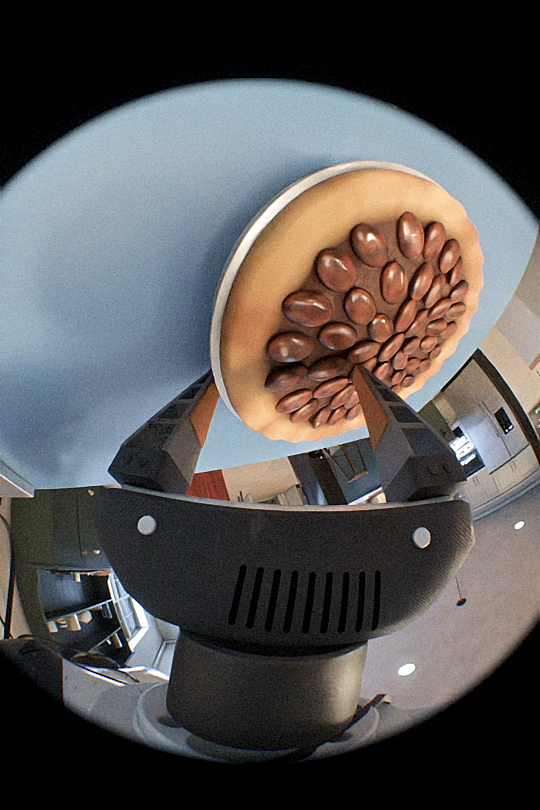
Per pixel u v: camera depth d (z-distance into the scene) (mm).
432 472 51
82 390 106
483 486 2100
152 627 2216
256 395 116
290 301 73
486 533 1691
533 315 249
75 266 51
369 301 79
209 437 204
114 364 103
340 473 3233
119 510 52
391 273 68
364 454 2731
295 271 64
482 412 2042
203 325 105
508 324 556
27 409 91
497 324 712
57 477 169
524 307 290
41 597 522
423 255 61
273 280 64
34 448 121
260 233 52
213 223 61
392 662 700
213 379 114
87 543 1102
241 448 247
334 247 59
